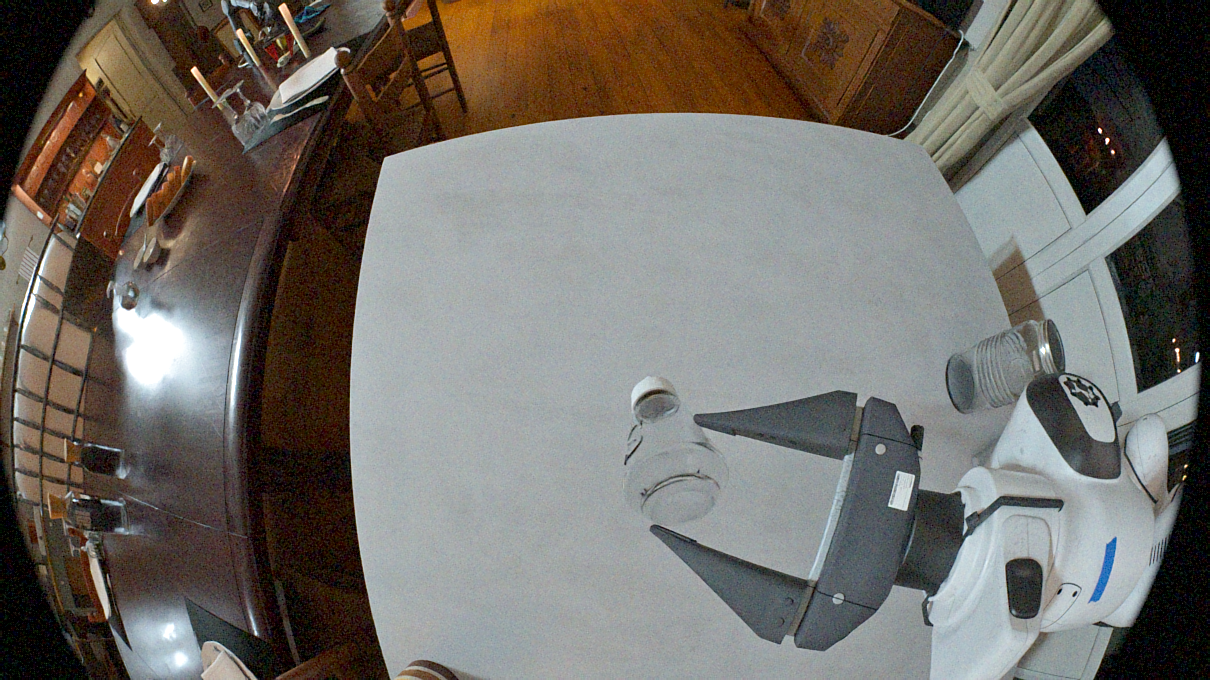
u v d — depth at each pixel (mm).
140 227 527
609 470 395
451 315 452
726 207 507
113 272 480
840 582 121
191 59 1301
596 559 363
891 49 893
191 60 1309
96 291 485
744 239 490
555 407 417
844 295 464
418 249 485
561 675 314
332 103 582
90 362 369
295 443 1065
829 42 1186
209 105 735
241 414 359
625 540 370
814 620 118
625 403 418
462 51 1813
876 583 111
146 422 339
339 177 892
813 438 173
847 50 1113
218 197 505
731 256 480
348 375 1152
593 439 406
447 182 525
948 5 543
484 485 388
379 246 489
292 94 561
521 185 518
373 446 398
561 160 535
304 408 1109
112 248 954
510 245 484
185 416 351
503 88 1636
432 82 1697
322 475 746
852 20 977
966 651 53
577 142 548
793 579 142
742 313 454
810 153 558
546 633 333
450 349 438
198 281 433
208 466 330
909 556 107
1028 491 75
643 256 478
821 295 463
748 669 310
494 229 493
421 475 390
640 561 362
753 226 497
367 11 785
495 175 526
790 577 145
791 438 181
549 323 449
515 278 468
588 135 554
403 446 400
